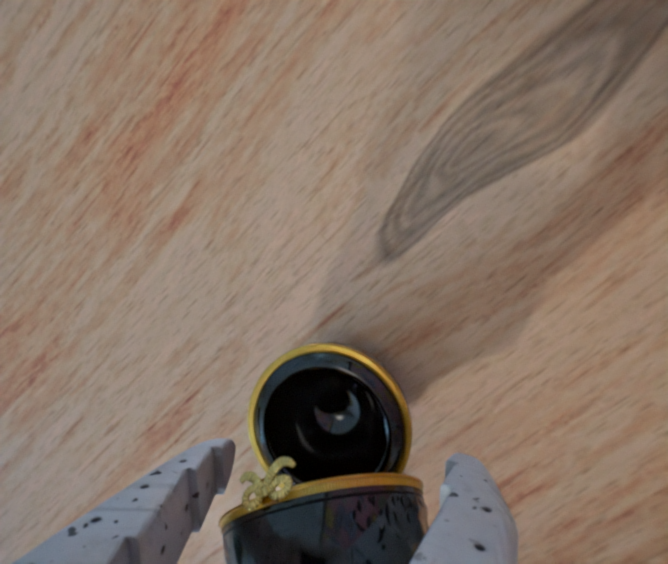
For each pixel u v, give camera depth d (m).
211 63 0.151
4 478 0.188
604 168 0.128
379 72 0.139
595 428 0.135
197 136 0.155
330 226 0.147
